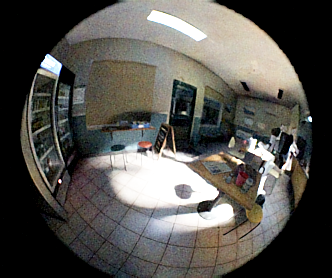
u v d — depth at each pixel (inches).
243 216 27.93
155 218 34.13
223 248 13.51
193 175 69.81
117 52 48.50
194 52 69.77
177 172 72.33
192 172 73.55
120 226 25.66
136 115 82.24
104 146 76.20
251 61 39.69
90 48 30.74
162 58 71.06
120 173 61.55
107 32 25.15
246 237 13.03
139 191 49.66
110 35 31.38
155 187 54.88
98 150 73.88
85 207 26.69
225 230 23.70
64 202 19.91
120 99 69.47
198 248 17.63
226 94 145.85
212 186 57.60
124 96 70.25
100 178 51.23
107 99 63.47
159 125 99.05
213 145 143.80
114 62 52.13
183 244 20.80
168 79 84.21
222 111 154.09
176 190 54.05
